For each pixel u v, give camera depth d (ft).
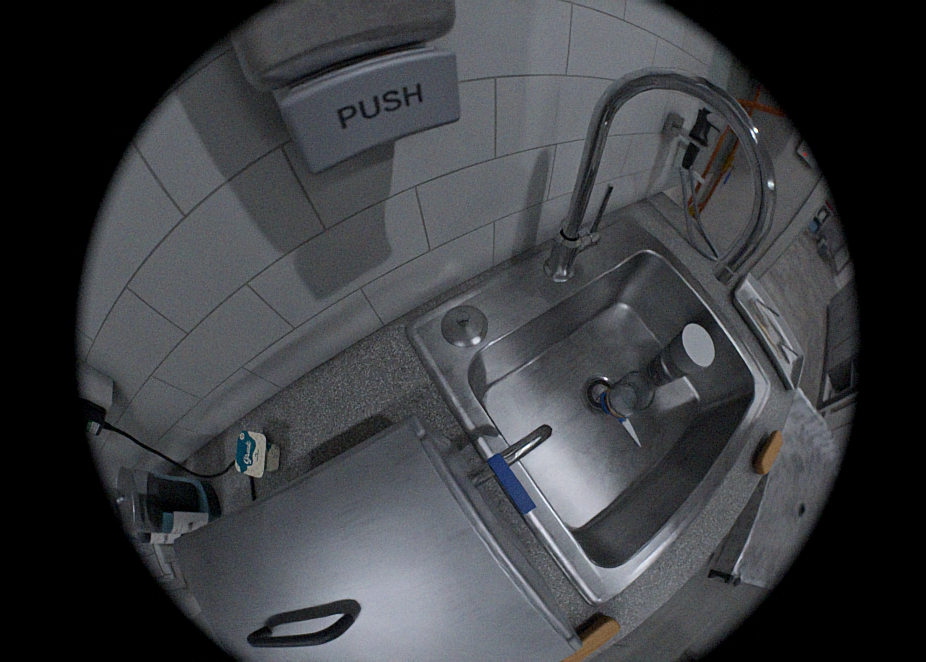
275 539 0.353
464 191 0.950
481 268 1.429
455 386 1.204
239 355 0.889
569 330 1.840
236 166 0.423
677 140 1.269
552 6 0.362
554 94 0.712
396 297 1.238
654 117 0.990
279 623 0.259
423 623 0.294
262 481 1.029
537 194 1.167
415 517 0.383
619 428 1.596
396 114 0.337
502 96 0.658
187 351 0.679
